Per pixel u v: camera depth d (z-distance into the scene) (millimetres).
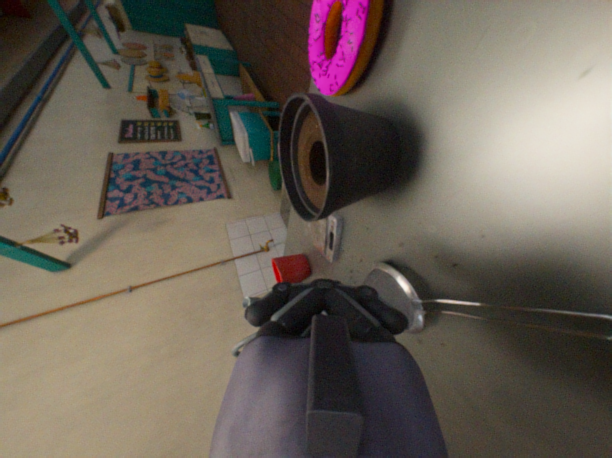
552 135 94
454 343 173
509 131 107
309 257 494
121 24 3098
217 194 1959
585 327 100
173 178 1960
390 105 170
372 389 62
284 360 72
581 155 88
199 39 3511
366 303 118
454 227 147
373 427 53
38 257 1123
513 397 140
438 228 159
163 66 3390
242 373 73
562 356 111
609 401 99
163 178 1931
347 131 130
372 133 146
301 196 220
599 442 106
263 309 109
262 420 59
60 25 3228
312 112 158
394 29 150
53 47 2904
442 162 143
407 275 203
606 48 76
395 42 152
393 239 208
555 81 89
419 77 142
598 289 93
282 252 1725
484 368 154
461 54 117
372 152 146
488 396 157
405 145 167
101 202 1616
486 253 132
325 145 118
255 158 2176
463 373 172
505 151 110
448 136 135
